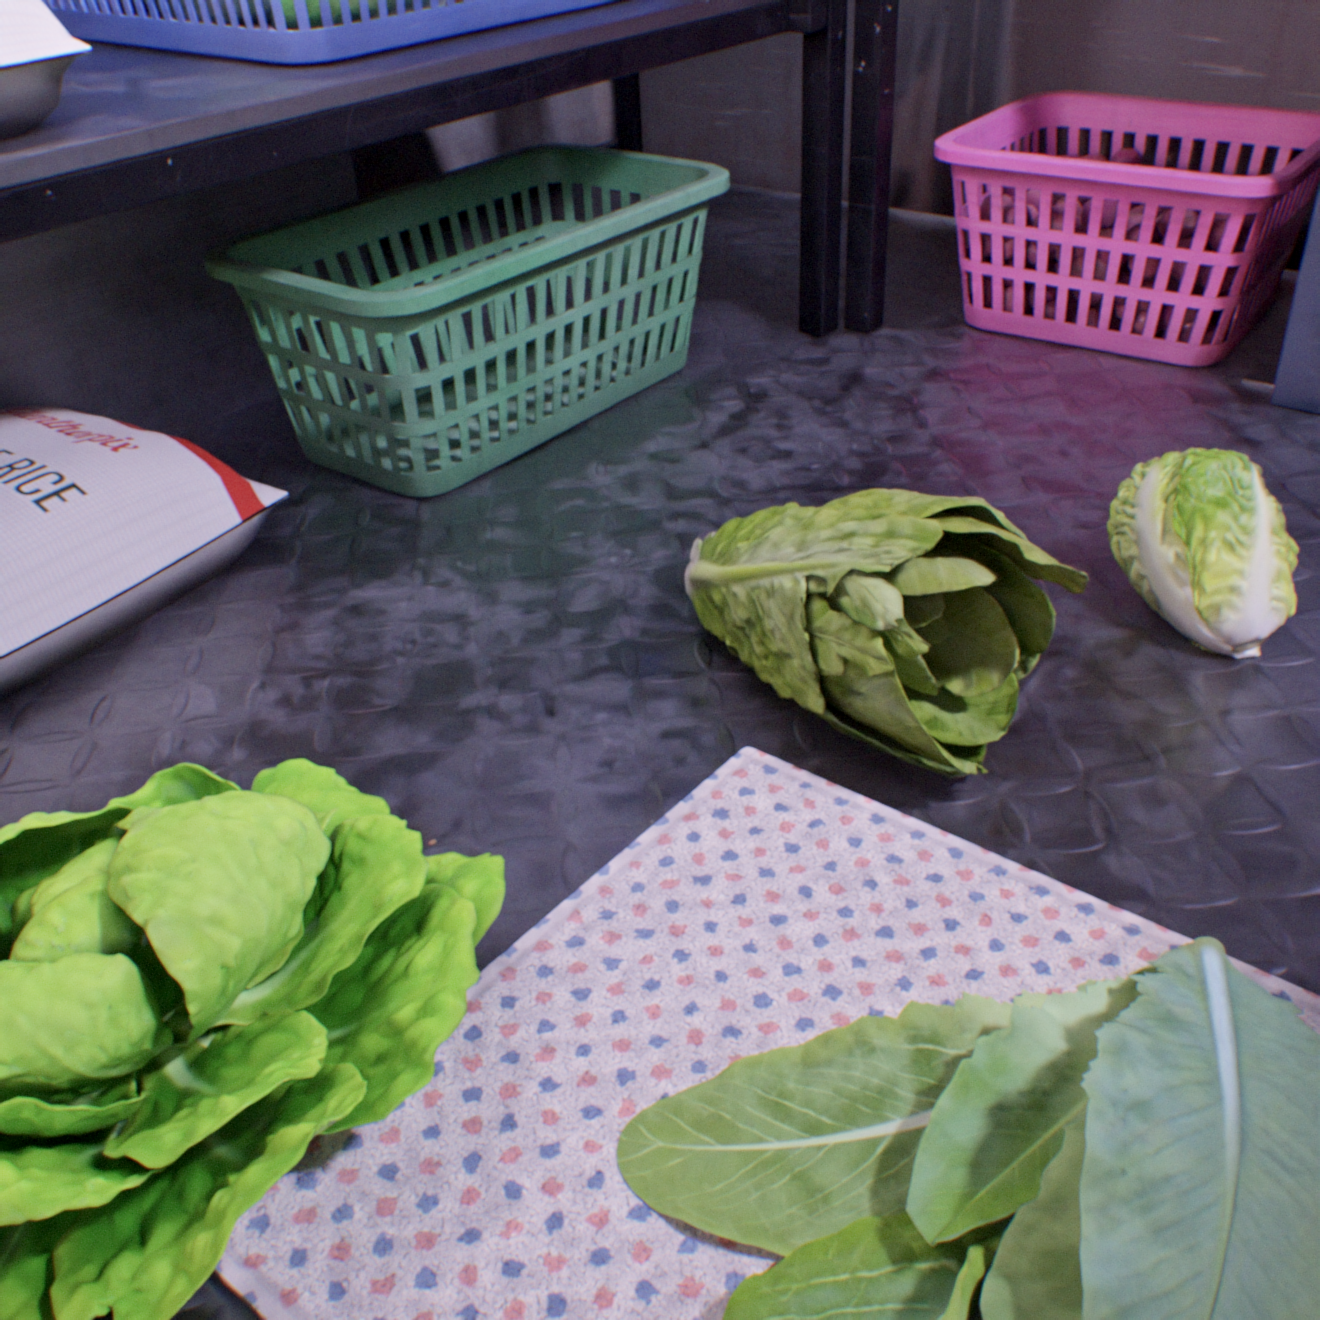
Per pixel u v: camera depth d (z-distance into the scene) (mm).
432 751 648
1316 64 1079
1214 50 1122
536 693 686
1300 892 545
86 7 876
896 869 557
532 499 873
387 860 494
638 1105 463
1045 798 601
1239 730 637
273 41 718
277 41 716
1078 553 785
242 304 993
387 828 500
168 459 770
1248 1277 335
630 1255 416
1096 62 1186
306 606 769
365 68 715
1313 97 1092
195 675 713
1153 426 929
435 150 1401
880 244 1072
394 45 753
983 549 622
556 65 797
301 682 703
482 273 802
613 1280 409
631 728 658
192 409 988
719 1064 476
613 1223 425
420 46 769
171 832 436
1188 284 974
